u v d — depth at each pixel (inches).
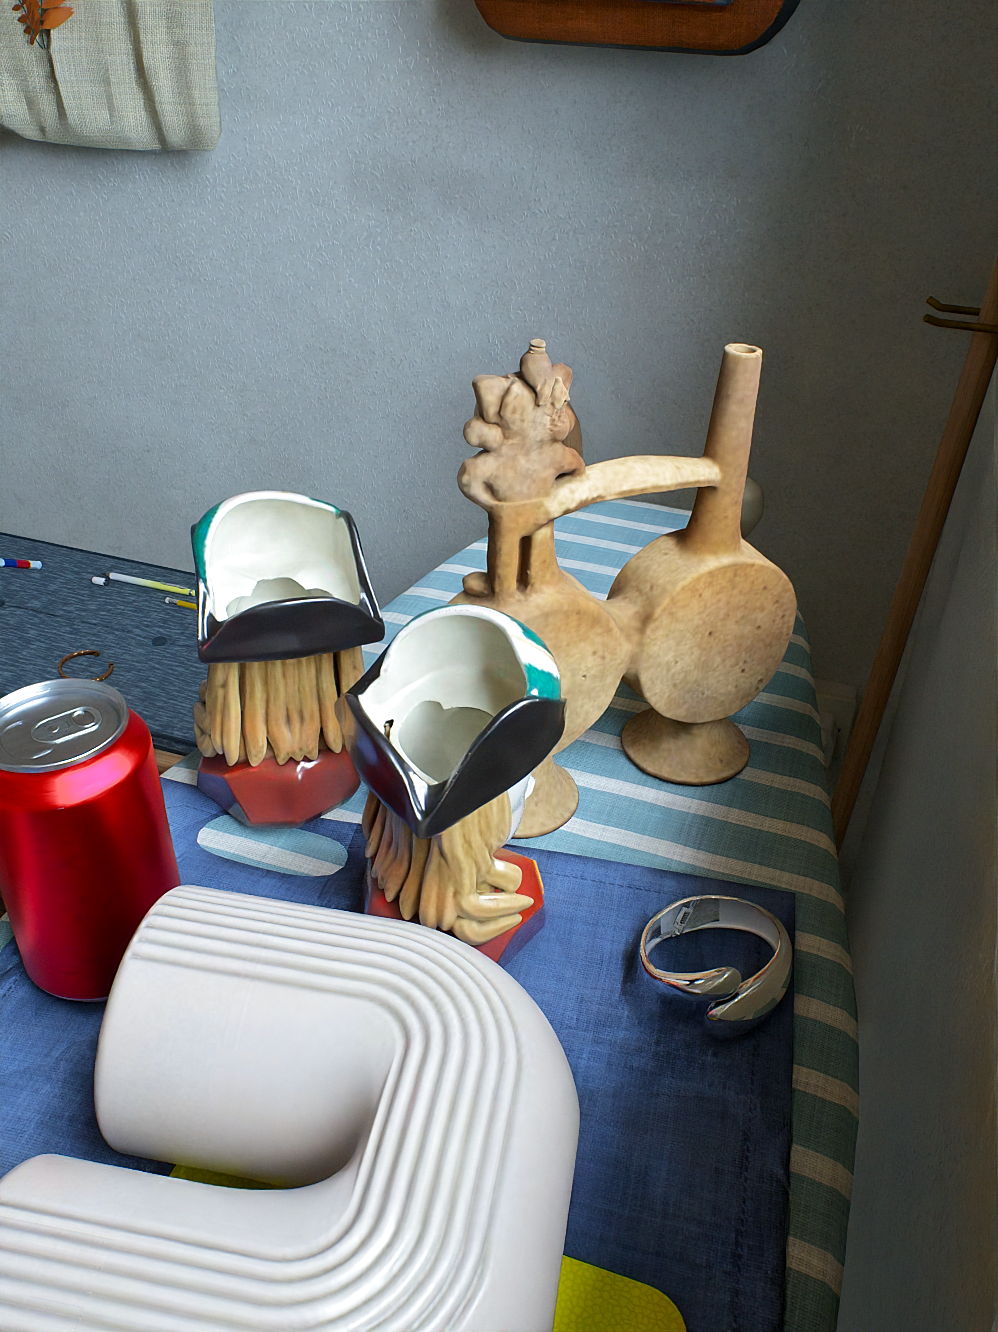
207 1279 11.30
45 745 16.53
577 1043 18.26
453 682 18.50
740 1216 15.96
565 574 21.45
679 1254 15.50
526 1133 13.22
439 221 50.02
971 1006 19.99
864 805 58.26
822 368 47.83
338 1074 13.81
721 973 17.84
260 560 21.92
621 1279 15.02
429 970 14.68
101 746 16.26
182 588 59.59
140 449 61.94
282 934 15.07
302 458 58.76
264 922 15.20
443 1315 11.32
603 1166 16.53
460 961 15.01
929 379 46.64
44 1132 16.72
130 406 60.68
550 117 46.30
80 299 58.27
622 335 49.92
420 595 29.63
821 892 21.37
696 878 21.32
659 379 50.38
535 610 20.12
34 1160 12.68
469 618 18.10
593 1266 15.16
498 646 18.31
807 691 26.73
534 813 22.31
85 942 17.44
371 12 46.51
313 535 21.75
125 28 47.00
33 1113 16.96
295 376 56.41
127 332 58.35
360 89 48.24
